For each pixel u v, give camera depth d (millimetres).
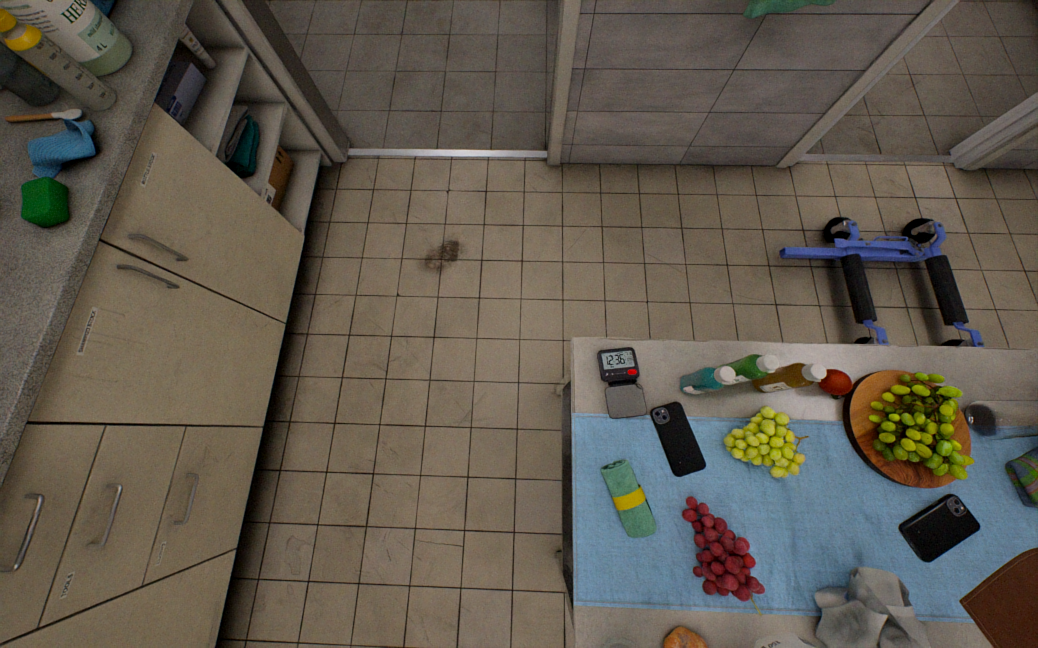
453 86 2134
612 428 808
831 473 774
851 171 1921
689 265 1785
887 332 1673
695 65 1426
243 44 1365
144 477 1027
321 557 1456
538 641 1365
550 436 1571
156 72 1014
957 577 717
